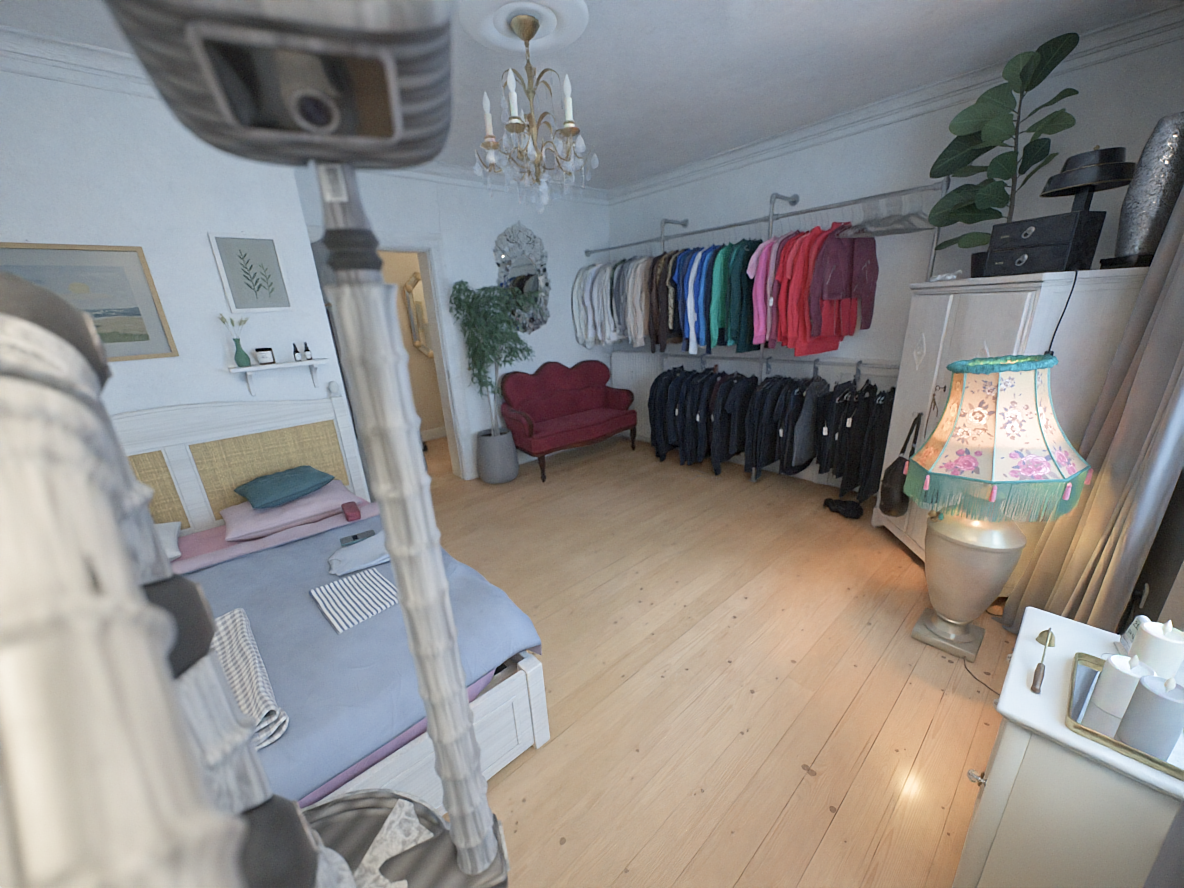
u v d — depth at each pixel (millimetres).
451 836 513
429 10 217
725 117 2977
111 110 2003
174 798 141
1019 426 1600
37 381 213
